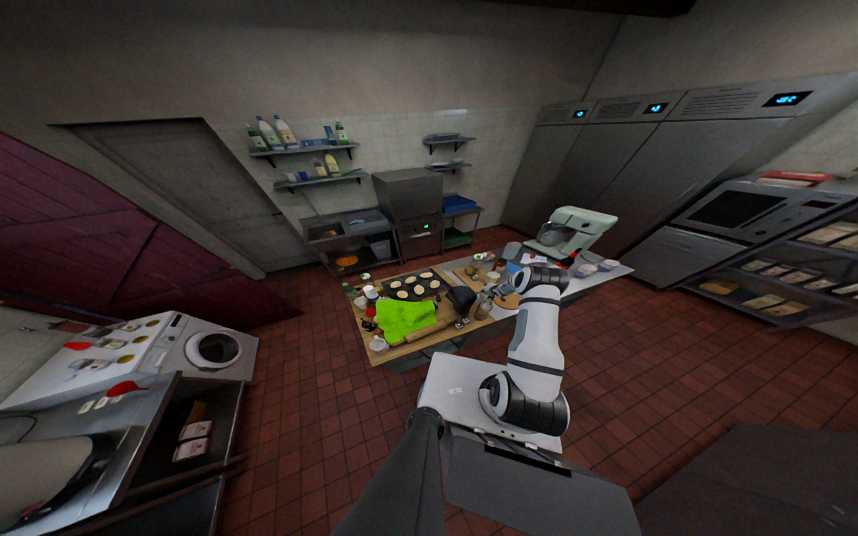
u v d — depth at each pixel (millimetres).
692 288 2007
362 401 1484
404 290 1279
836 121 1308
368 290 1097
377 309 1102
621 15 1819
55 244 965
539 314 376
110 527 952
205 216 2075
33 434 891
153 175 1689
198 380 1209
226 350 1616
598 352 1676
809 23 1252
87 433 881
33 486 648
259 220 2297
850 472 737
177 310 1545
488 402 395
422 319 1074
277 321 2157
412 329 1025
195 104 1375
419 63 1605
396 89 1685
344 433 1334
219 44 1222
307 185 2048
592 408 1362
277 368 1734
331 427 1365
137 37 1115
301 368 1721
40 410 995
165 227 1081
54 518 683
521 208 3081
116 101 1256
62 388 938
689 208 1708
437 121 1992
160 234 1098
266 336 2018
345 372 1669
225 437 1212
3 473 612
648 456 1159
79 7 1001
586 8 1392
